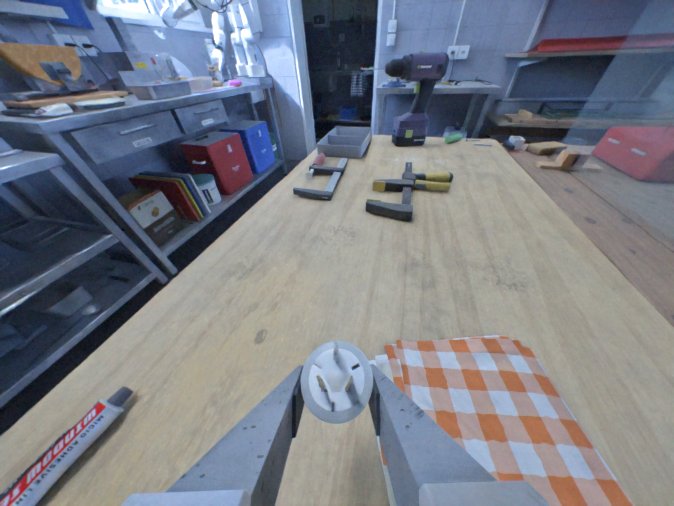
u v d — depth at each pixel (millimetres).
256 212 476
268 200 516
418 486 55
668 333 254
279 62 2309
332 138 807
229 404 210
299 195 531
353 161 698
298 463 179
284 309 289
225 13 2145
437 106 2238
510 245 375
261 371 232
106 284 1195
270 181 2514
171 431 196
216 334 265
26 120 799
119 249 1334
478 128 1830
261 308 291
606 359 234
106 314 1076
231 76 2286
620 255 392
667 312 306
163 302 302
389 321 272
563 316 272
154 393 219
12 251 962
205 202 1548
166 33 1718
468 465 61
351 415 103
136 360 244
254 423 79
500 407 193
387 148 789
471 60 1954
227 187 1796
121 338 264
